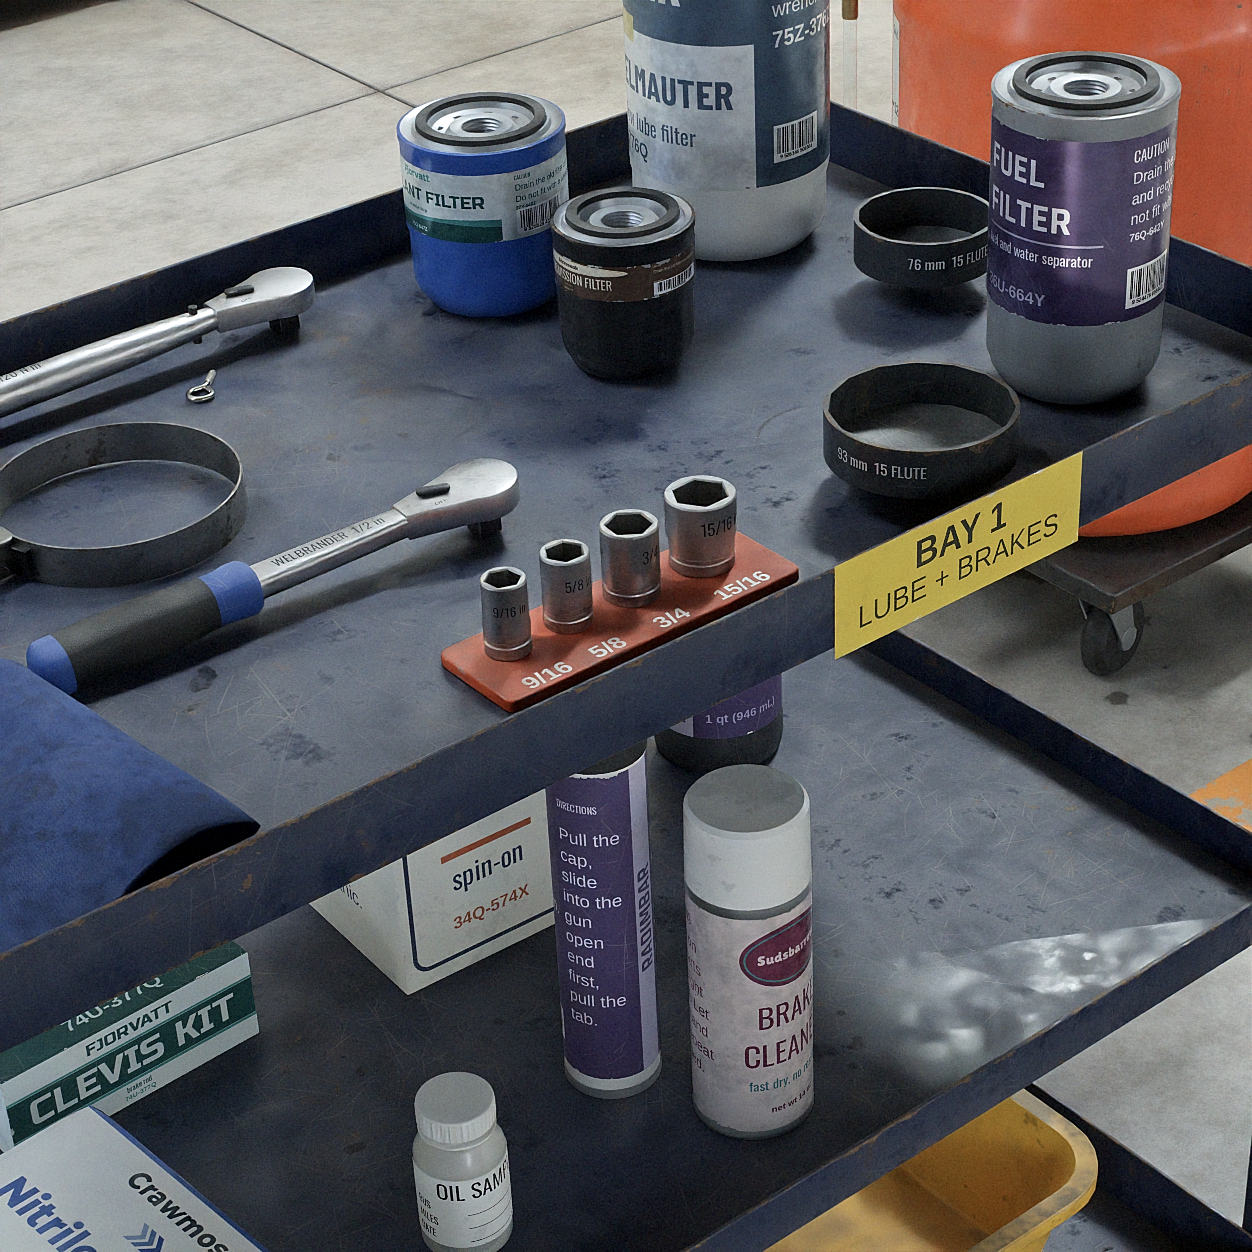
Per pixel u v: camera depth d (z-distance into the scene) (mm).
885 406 1406
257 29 4470
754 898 1403
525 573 1326
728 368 1501
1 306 3613
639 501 1380
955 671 1829
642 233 1442
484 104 1560
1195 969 1586
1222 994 2340
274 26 4479
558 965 1500
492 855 1600
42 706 1189
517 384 1495
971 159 1633
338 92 4217
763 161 1565
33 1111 1489
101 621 1253
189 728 1224
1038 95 1364
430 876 1577
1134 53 2390
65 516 1392
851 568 1247
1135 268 1394
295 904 1113
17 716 1184
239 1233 1356
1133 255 1389
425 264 1551
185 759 1204
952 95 2487
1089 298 1396
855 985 1597
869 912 1654
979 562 1305
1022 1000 1580
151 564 1329
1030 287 1404
